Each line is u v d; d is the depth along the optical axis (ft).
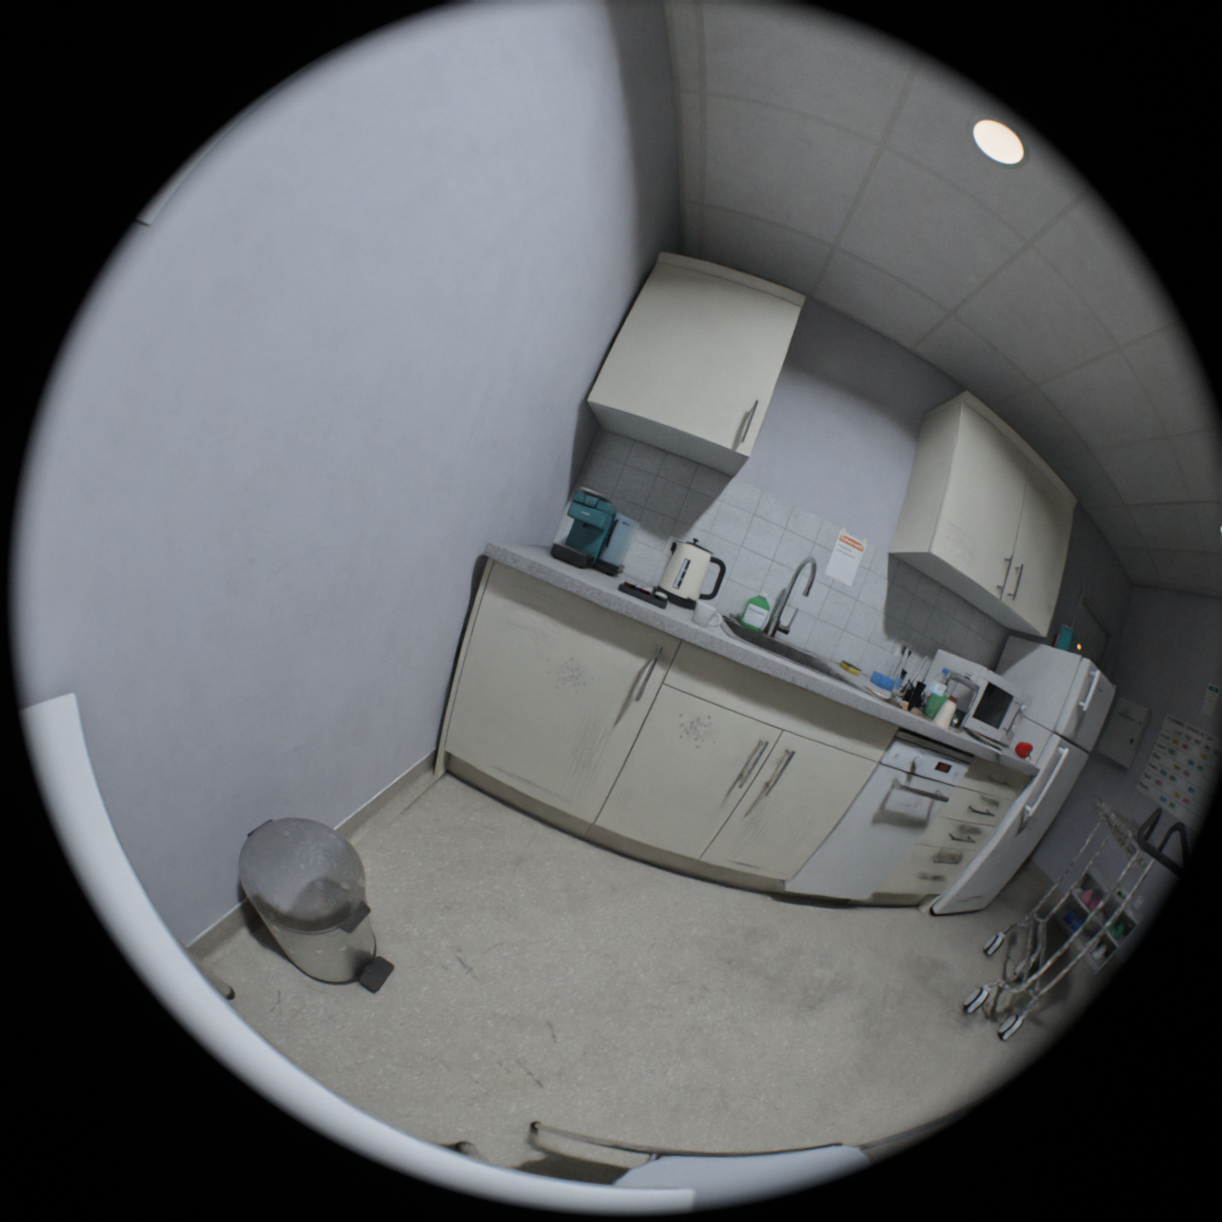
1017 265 1.281
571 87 0.733
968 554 3.435
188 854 0.605
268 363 0.782
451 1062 0.820
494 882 2.698
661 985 2.055
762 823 3.253
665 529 4.987
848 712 3.027
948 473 3.427
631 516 5.028
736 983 2.148
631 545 5.071
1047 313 1.471
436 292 1.393
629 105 1.172
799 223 2.845
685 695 3.213
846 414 4.459
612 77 0.777
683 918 2.949
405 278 1.157
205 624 0.883
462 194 1.030
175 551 0.665
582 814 3.497
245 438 0.845
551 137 1.079
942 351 3.616
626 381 3.810
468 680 3.492
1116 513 2.727
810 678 2.921
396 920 1.821
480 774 3.858
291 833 1.227
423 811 3.136
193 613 0.808
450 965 1.663
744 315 3.523
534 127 0.922
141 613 0.527
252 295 0.529
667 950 2.484
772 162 1.993
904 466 4.407
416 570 2.455
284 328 0.759
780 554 4.813
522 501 3.745
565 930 2.444
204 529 0.789
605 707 3.323
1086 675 2.311
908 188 1.412
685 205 3.245
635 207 2.485
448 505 2.534
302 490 1.259
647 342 3.722
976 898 2.808
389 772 2.862
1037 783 2.555
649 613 3.046
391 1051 0.689
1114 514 2.803
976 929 2.458
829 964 2.372
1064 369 1.908
